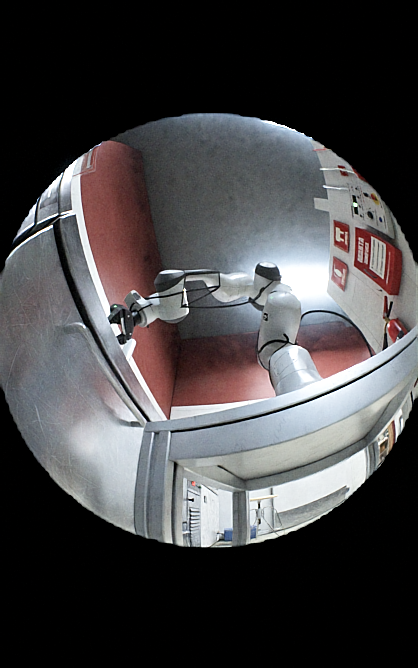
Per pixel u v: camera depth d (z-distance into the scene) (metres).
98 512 0.138
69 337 0.250
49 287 0.204
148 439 0.208
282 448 0.165
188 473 0.222
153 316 0.687
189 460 0.179
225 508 1.601
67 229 0.216
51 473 0.104
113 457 0.290
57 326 0.223
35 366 0.166
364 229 0.733
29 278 0.157
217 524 1.187
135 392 0.434
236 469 0.331
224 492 1.809
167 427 0.214
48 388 0.184
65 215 0.202
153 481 0.165
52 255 0.202
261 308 0.839
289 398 0.186
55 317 0.219
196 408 2.943
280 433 0.163
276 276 0.739
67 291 0.248
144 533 0.088
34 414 0.139
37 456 0.096
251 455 0.171
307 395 0.179
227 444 0.175
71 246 0.235
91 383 0.291
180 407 2.988
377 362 0.159
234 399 2.997
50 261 0.199
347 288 1.166
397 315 0.639
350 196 0.667
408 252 0.375
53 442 0.155
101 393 0.316
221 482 0.283
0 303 0.093
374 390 0.141
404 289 0.533
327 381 0.179
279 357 0.435
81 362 0.274
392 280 0.562
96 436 0.264
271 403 0.191
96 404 0.292
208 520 0.894
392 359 0.149
